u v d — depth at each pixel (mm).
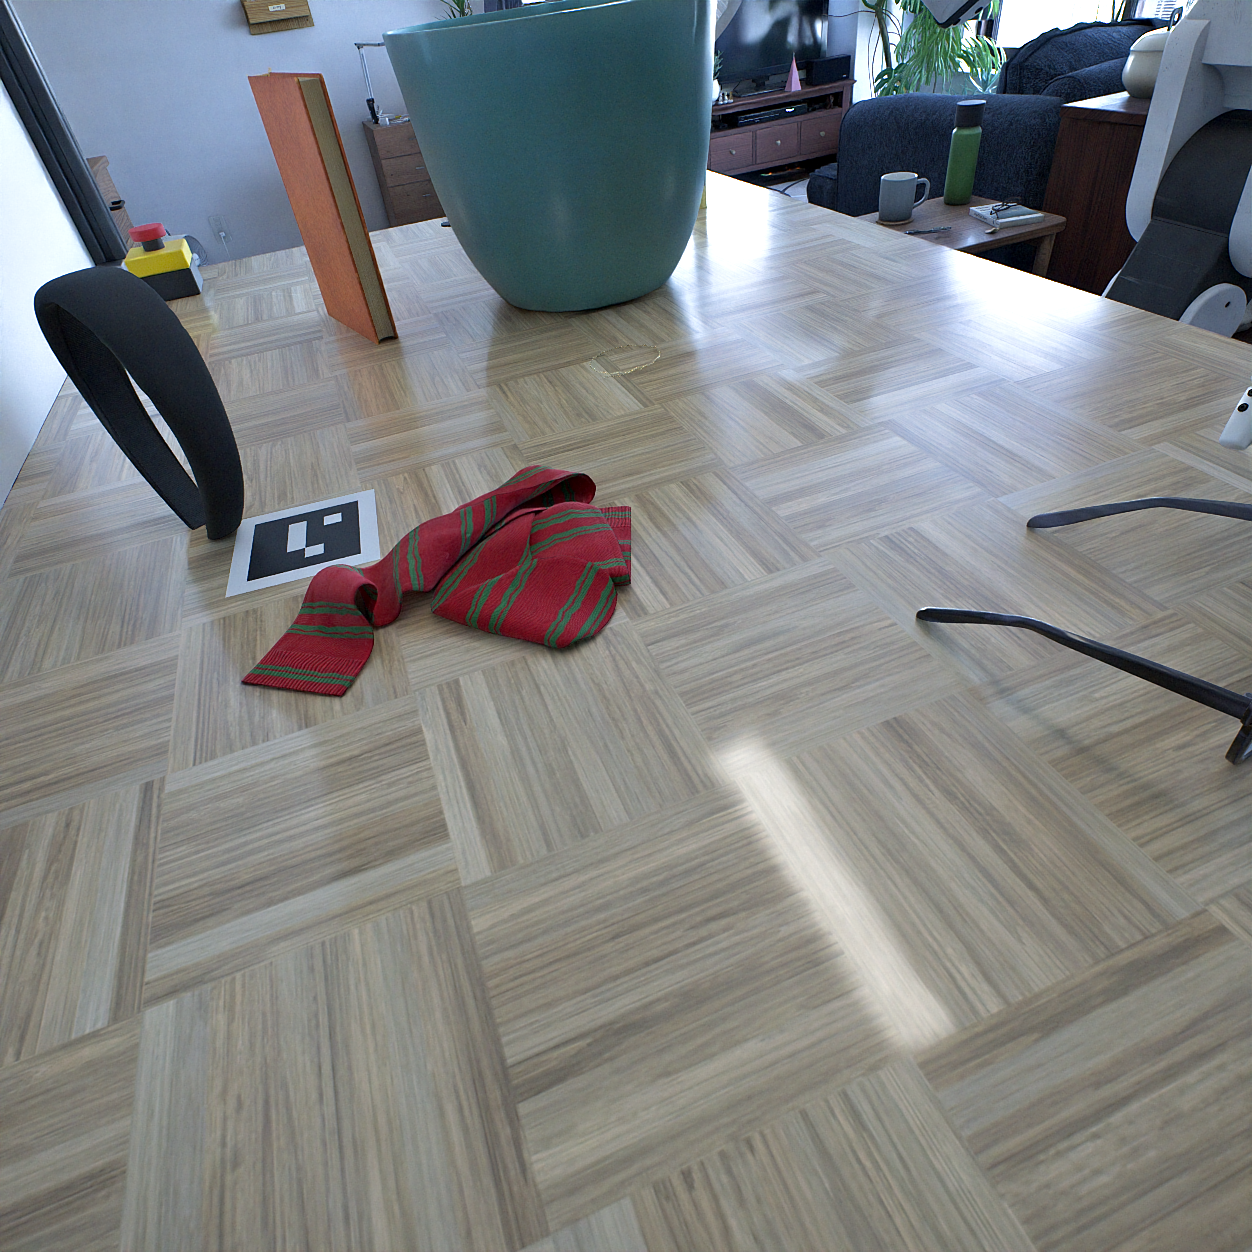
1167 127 886
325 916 292
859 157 2476
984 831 289
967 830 290
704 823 305
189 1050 259
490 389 657
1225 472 448
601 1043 247
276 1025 263
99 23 3432
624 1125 229
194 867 316
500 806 322
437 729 360
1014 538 422
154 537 527
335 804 333
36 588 493
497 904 288
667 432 562
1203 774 298
